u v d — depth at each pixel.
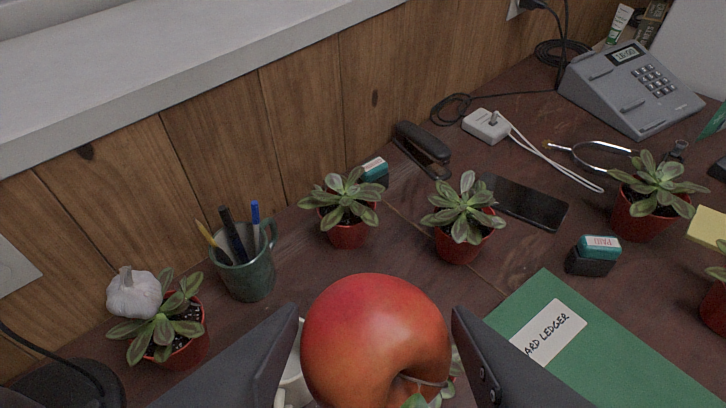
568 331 0.571
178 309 0.514
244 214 0.714
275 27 0.558
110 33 0.562
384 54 0.724
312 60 0.627
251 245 0.648
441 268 0.660
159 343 0.477
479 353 0.130
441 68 0.860
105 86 0.479
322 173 0.791
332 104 0.707
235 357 0.125
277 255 0.687
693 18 0.880
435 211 0.645
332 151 0.775
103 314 0.633
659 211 0.643
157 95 0.497
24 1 0.555
